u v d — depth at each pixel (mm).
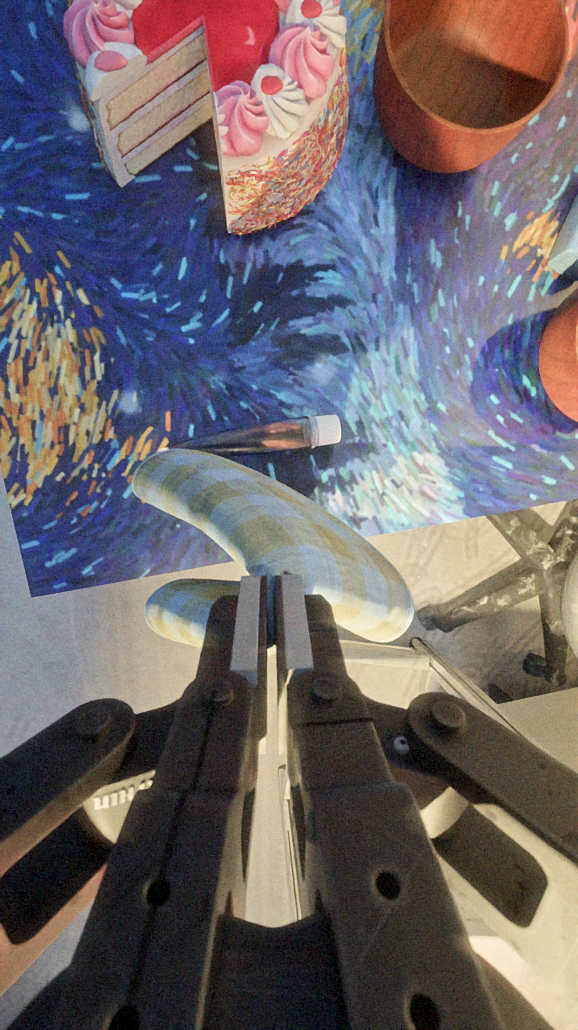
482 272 336
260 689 80
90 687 1131
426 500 349
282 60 236
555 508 1185
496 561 1186
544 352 313
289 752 74
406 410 341
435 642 1194
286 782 1050
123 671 1133
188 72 264
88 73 233
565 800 54
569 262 326
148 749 67
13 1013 1199
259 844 1209
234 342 326
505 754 60
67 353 317
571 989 52
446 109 309
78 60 234
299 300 327
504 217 333
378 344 334
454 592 1185
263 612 94
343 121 291
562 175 333
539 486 355
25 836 52
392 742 68
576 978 51
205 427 330
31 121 301
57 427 322
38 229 308
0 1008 1195
